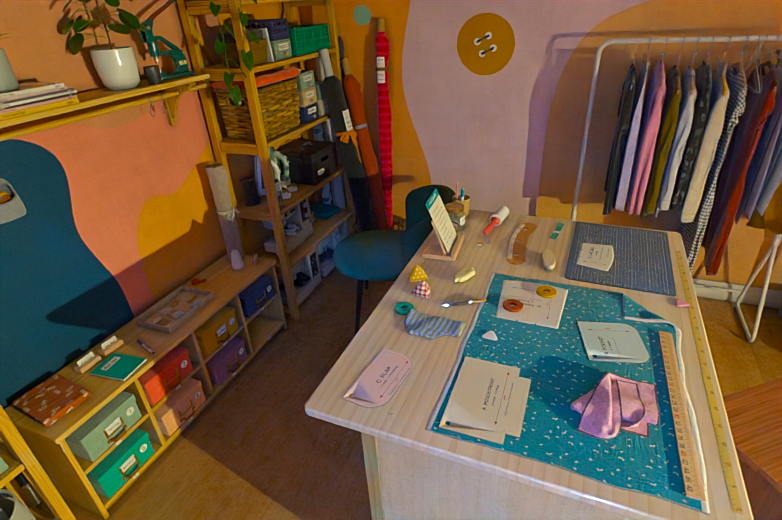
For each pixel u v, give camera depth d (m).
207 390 2.301
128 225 2.117
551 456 0.945
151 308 2.197
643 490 0.872
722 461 0.916
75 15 1.776
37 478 1.542
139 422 1.921
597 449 0.954
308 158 2.824
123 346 2.015
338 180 3.404
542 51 2.600
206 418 2.259
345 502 1.845
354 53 3.024
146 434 1.970
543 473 0.914
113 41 1.927
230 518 1.814
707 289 2.858
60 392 1.748
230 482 1.950
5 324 1.710
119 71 1.790
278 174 2.733
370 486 1.364
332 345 2.682
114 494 1.863
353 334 2.759
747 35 2.043
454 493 1.229
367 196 3.106
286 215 2.831
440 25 2.741
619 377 1.115
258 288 2.531
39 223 1.766
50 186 1.783
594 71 2.325
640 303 1.375
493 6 2.588
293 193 2.813
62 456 1.669
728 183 2.311
